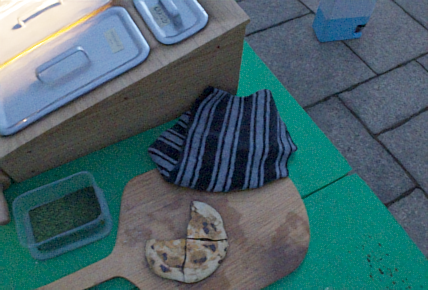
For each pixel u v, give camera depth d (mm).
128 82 637
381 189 1540
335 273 628
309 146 769
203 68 706
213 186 676
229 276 608
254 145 704
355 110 1770
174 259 608
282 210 676
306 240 648
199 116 767
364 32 2086
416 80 1894
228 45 689
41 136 627
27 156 655
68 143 684
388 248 654
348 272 629
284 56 1958
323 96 1813
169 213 665
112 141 748
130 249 628
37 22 756
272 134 734
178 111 780
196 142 708
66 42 710
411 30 2120
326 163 748
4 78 699
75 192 671
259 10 2163
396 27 2127
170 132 758
